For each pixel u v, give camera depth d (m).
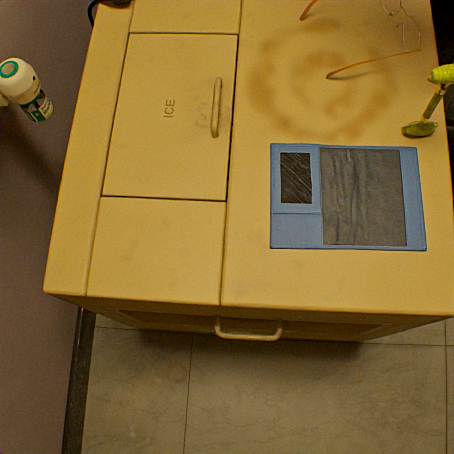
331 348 1.106
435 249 0.598
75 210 0.631
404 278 0.589
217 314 0.689
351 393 1.074
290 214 0.615
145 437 1.060
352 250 0.602
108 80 0.689
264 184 0.632
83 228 0.623
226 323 0.820
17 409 0.774
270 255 0.604
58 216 0.629
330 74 0.666
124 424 1.070
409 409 1.057
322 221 0.610
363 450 1.035
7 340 0.741
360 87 0.671
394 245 0.599
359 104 0.663
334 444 1.042
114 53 0.704
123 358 1.115
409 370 1.083
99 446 1.057
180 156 0.649
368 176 0.627
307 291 0.589
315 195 0.620
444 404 1.056
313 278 0.593
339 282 0.590
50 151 0.876
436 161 0.634
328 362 1.097
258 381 1.090
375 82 0.673
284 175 0.631
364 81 0.674
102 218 0.626
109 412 1.079
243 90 0.676
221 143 0.653
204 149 0.651
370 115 0.657
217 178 0.638
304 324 0.772
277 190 0.624
